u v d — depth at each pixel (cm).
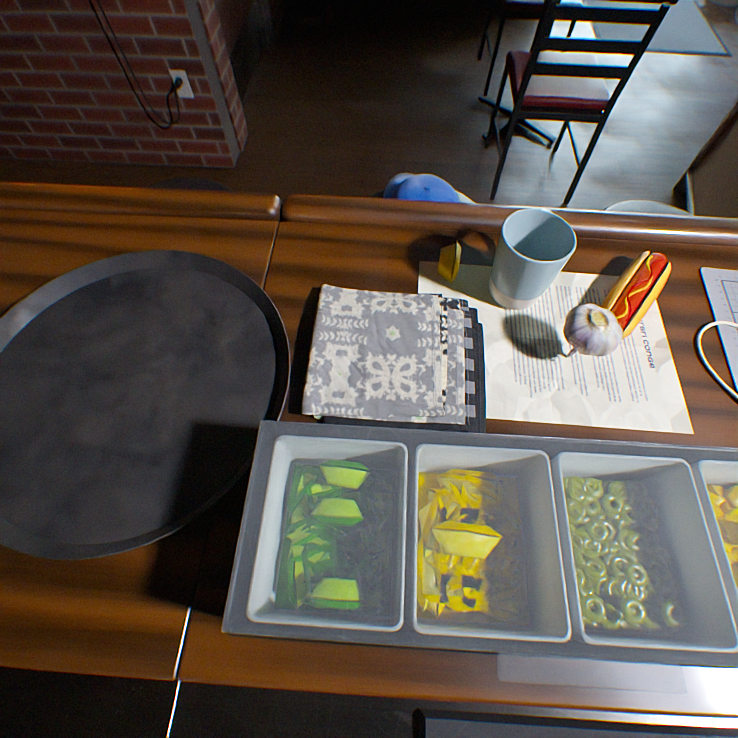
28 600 36.3
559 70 162.9
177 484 40.7
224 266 51.6
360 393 44.0
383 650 35.0
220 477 41.1
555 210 57.6
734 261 55.6
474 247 56.0
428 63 274.6
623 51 154.9
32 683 34.5
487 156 231.1
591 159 231.4
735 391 46.7
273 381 46.0
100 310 50.1
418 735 33.4
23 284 52.2
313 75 266.3
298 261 54.5
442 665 34.6
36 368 46.3
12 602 36.2
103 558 37.9
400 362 45.8
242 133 228.5
